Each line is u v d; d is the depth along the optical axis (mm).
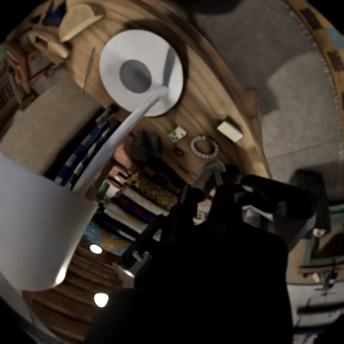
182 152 359
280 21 154
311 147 590
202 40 257
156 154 372
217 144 292
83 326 722
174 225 82
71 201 79
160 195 552
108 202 440
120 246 410
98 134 459
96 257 4343
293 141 654
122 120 349
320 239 831
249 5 160
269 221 1652
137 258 83
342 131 327
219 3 212
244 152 275
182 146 348
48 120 325
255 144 244
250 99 496
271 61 371
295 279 803
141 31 119
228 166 326
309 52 190
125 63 177
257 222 1290
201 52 146
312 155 624
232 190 89
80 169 508
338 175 538
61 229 72
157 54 152
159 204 556
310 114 447
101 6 71
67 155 449
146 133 360
